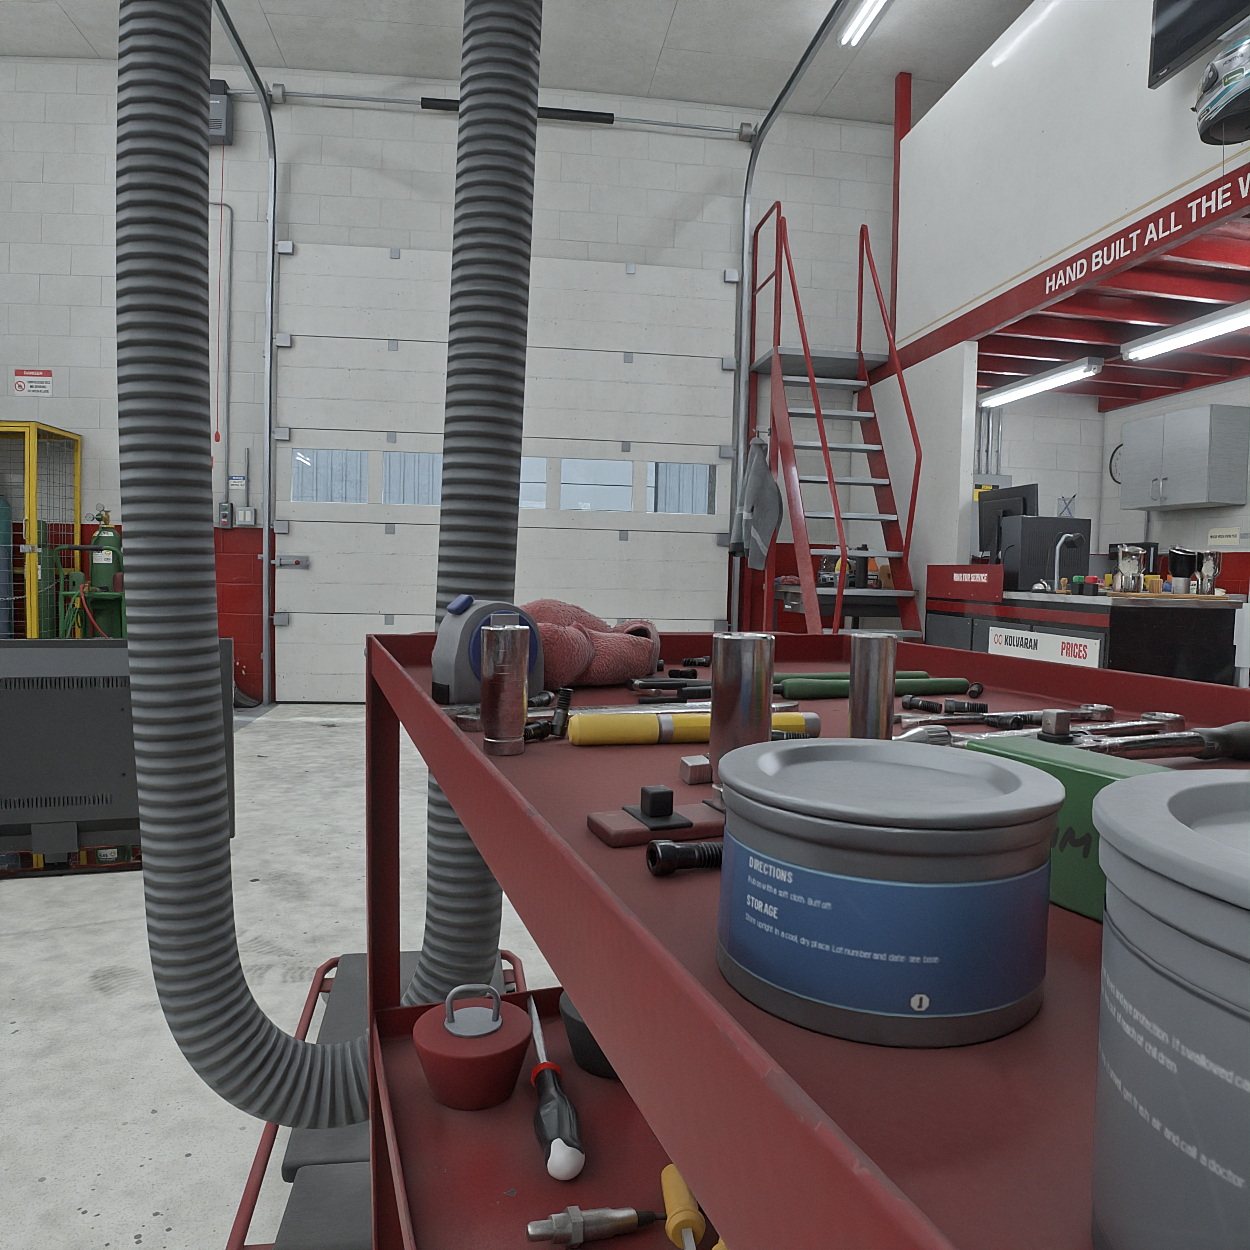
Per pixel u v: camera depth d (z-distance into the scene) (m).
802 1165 0.102
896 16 4.992
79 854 2.714
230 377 5.777
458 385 0.963
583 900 0.184
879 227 6.320
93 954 2.068
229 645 2.772
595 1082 0.757
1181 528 5.873
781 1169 0.107
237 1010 0.931
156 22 0.823
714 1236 0.576
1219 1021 0.090
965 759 0.220
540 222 5.986
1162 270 3.894
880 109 6.067
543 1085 0.705
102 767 2.621
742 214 6.175
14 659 2.539
